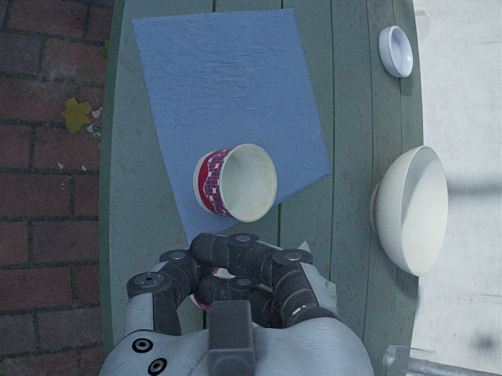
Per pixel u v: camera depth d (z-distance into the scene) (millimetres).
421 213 865
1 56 955
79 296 1148
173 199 490
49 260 1085
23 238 1031
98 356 1184
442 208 849
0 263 981
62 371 1095
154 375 135
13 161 1006
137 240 457
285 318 187
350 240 748
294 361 137
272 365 131
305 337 152
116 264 439
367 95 784
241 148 506
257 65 575
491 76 1529
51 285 1087
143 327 187
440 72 1716
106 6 1169
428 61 1758
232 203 543
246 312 143
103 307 450
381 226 718
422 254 826
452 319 1659
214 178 471
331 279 712
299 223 646
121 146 441
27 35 1002
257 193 536
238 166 548
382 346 866
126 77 441
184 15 487
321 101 680
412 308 966
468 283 1615
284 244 624
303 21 648
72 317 1130
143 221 462
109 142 437
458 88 1654
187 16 490
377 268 824
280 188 612
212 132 524
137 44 445
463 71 1629
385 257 847
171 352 144
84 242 1162
